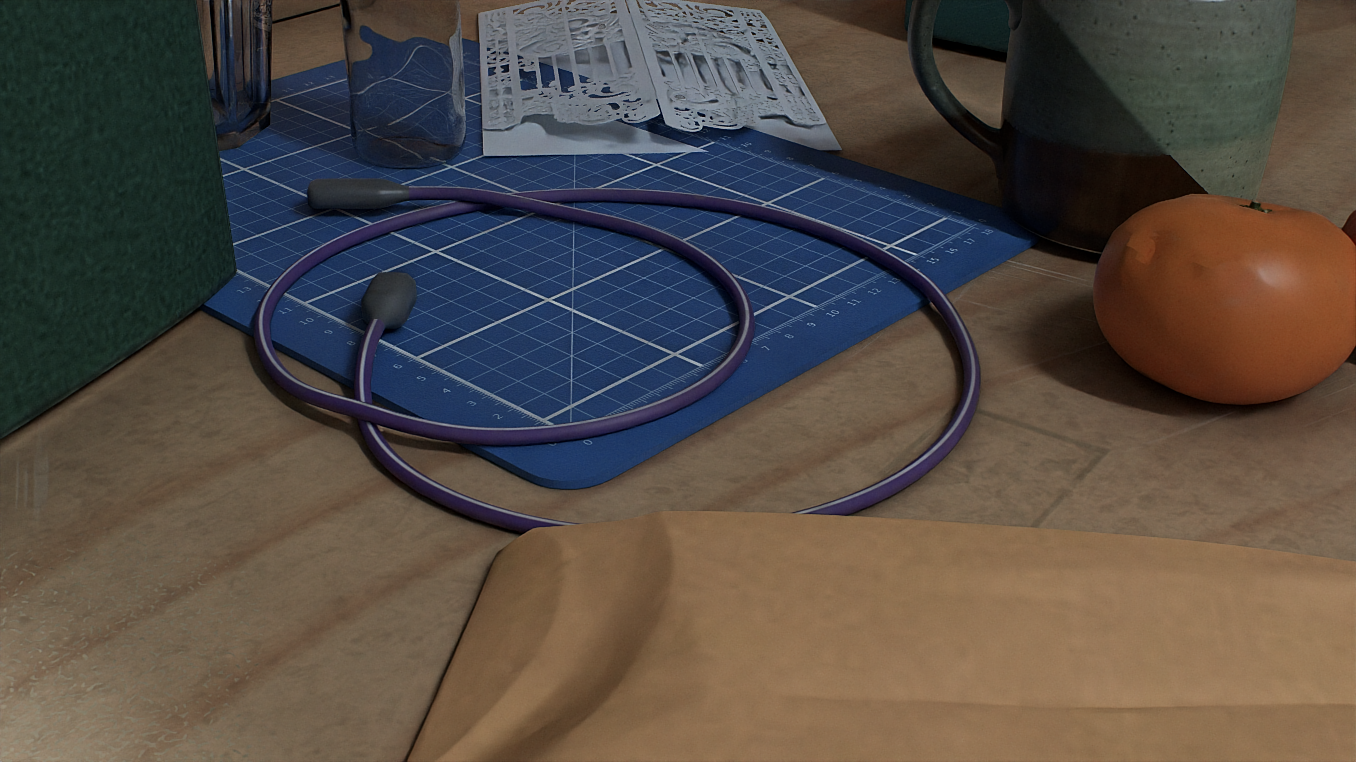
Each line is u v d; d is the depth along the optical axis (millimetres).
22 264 432
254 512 411
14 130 424
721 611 341
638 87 637
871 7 780
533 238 546
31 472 426
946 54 721
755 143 621
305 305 503
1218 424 452
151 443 439
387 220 546
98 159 452
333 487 421
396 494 419
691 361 474
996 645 331
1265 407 460
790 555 358
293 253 535
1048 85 524
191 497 417
